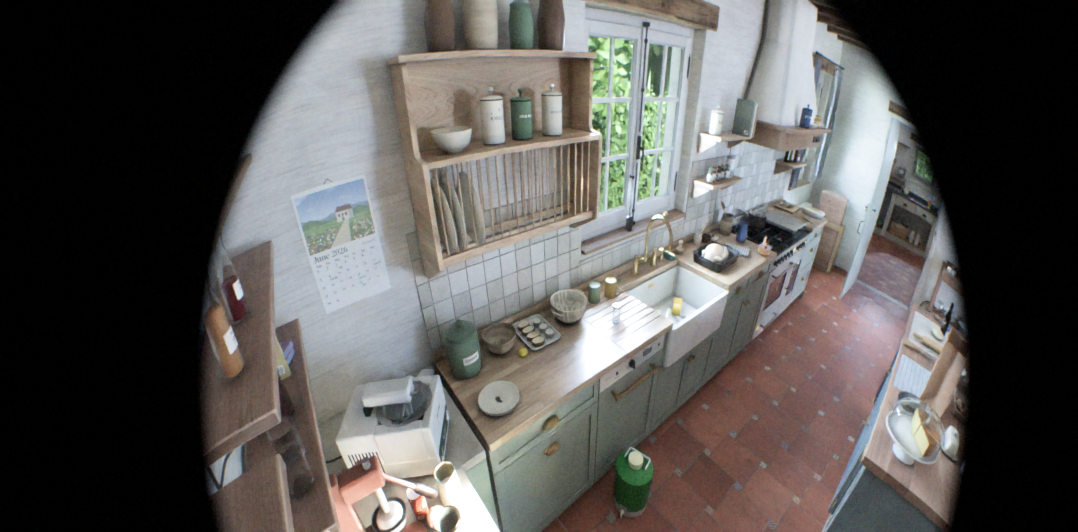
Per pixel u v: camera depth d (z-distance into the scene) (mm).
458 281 1774
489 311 1983
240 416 520
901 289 5013
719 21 2296
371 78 1174
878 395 2945
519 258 1975
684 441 2775
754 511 2350
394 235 1479
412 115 1189
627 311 2264
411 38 1206
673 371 2542
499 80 1494
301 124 1072
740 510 2357
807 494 2440
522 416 1593
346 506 893
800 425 2918
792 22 2460
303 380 1012
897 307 4557
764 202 3983
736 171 3257
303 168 1137
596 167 1791
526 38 1368
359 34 1077
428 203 1285
